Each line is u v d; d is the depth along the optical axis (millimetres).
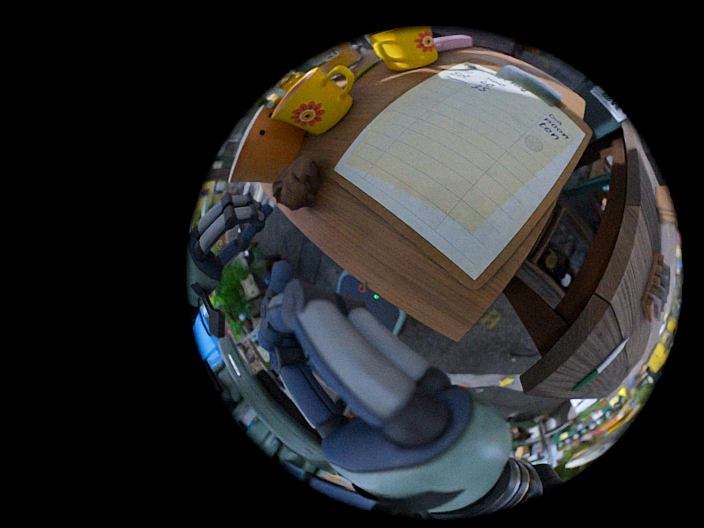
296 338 56
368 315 60
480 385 1243
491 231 121
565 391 108
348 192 133
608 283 82
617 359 82
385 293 157
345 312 54
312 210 145
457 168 110
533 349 1046
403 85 80
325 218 145
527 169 99
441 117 94
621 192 78
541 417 1475
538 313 218
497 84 61
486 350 1101
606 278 87
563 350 106
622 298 66
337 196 136
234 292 460
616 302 69
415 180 118
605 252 122
